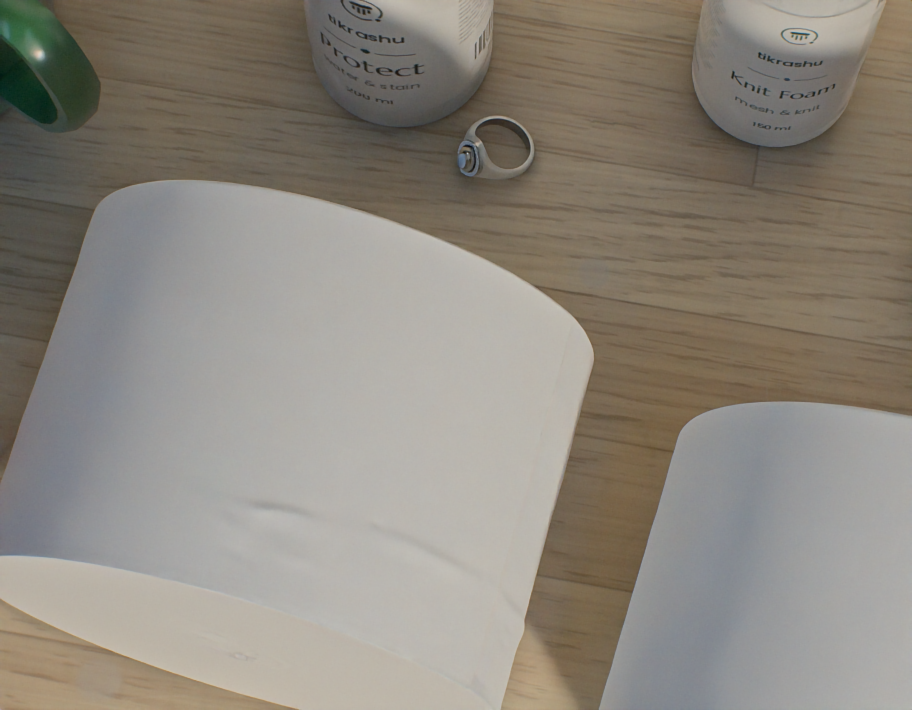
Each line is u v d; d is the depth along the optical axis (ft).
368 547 1.767
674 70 2.341
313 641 1.809
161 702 2.135
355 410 1.786
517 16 2.360
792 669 1.730
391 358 1.804
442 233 2.284
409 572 1.781
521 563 1.884
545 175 2.304
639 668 1.833
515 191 2.298
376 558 1.769
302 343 1.792
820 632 1.734
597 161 2.309
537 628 2.158
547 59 2.345
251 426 1.771
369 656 1.804
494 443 1.844
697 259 2.275
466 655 1.817
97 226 1.935
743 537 1.800
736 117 2.265
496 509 1.844
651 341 2.248
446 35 2.153
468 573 1.819
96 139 2.316
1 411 2.225
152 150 2.312
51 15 2.062
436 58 2.187
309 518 1.756
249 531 1.746
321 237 1.820
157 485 1.763
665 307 2.259
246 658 1.944
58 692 2.138
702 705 1.757
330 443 1.774
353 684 1.936
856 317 2.256
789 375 2.237
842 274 2.271
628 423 2.222
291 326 1.796
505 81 2.337
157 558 1.742
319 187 2.299
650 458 2.210
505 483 1.853
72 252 2.277
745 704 1.735
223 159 2.309
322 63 2.266
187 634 1.920
